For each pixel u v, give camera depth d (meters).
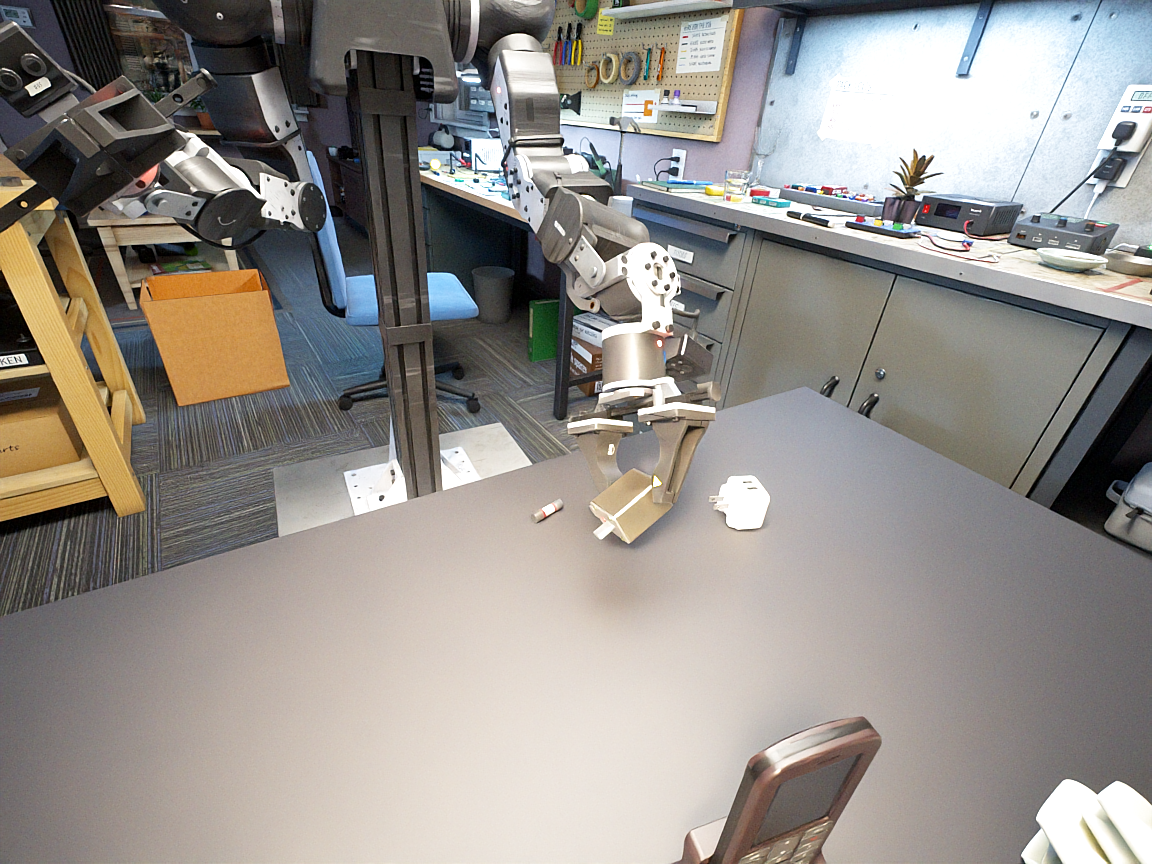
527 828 0.321
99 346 1.740
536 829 0.321
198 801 0.322
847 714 0.398
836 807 0.253
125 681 0.382
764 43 1.669
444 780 0.341
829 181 1.595
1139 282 0.867
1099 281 0.853
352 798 0.329
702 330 1.483
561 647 0.431
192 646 0.410
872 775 0.361
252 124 0.570
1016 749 0.383
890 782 0.358
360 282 1.989
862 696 0.411
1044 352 0.875
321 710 0.374
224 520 1.517
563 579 0.493
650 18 1.983
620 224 0.516
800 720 0.391
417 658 0.414
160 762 0.339
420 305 0.741
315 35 0.529
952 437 1.020
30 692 0.371
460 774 0.345
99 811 0.314
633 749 0.365
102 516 1.498
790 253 1.208
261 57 0.550
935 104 1.334
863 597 0.498
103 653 0.400
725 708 0.395
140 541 1.428
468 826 0.320
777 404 0.829
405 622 0.441
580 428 0.490
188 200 0.476
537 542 0.532
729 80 1.785
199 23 0.494
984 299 0.926
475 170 2.657
